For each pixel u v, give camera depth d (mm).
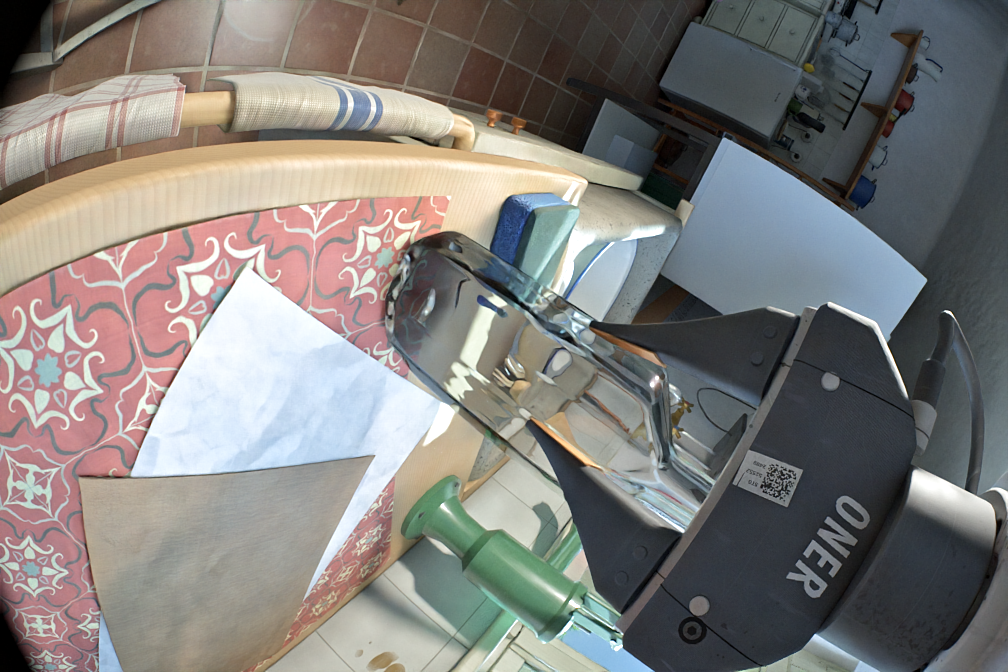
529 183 265
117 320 65
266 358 146
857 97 1845
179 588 120
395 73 790
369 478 301
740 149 1199
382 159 150
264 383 151
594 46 1375
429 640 425
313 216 133
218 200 89
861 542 67
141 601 86
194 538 130
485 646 432
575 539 539
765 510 85
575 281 688
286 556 229
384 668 360
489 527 633
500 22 926
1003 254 1048
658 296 2127
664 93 2282
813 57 1794
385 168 153
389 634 405
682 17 1731
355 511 306
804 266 1242
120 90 56
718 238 1373
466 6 787
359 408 239
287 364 161
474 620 481
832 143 2092
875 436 76
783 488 85
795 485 83
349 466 260
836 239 1143
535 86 1289
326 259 153
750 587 78
